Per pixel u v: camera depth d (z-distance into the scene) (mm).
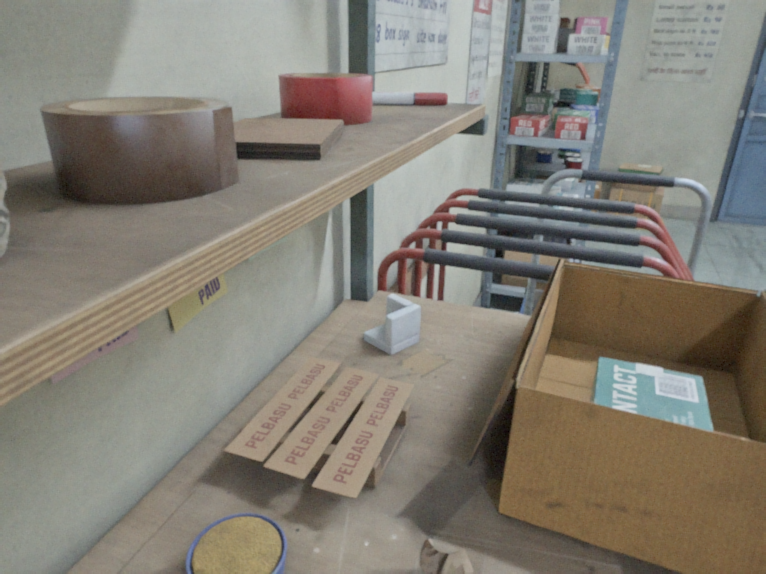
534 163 3457
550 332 837
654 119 4103
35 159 427
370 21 840
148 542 532
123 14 483
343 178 375
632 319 842
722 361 811
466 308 1006
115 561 512
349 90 580
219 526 515
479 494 594
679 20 3815
